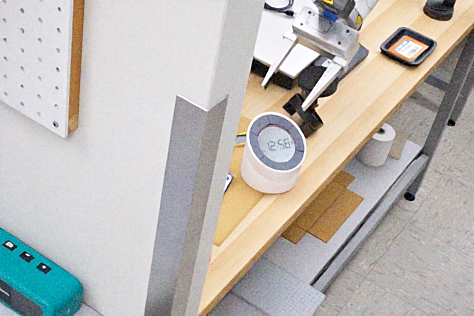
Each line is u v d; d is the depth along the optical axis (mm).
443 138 3096
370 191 2489
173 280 1044
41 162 1075
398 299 2490
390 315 2440
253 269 2195
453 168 2978
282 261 2232
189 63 849
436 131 2621
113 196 1028
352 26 1470
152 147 943
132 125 943
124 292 1119
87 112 975
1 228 1178
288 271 2209
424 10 1927
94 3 880
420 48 1799
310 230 2328
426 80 3122
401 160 2617
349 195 2458
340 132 1560
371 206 2442
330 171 1475
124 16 866
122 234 1057
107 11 876
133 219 1029
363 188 2494
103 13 880
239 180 1421
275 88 1628
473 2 2002
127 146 966
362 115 1608
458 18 1935
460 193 2885
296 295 2154
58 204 1102
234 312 2083
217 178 991
